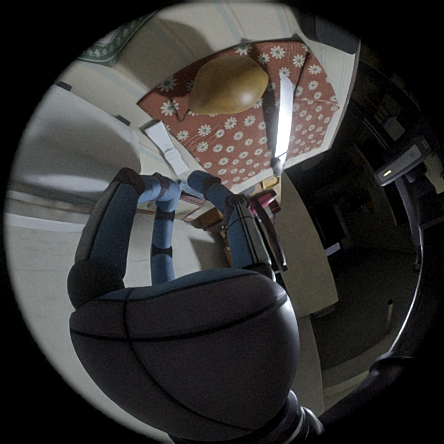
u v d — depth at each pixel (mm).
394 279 797
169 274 83
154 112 94
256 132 189
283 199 1235
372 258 1842
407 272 585
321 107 139
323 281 1014
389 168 233
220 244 690
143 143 127
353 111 351
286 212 1217
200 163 220
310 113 156
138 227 288
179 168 202
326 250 3955
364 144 1681
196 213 434
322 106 136
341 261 2979
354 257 2599
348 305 1283
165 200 94
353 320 926
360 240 2839
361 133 1271
